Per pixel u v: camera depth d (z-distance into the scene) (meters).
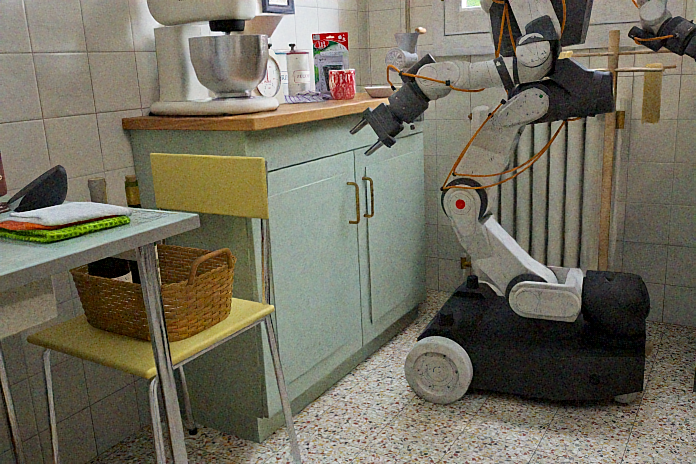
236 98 1.660
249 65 1.619
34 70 1.514
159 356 1.113
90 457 1.746
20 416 1.561
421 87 1.654
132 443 1.819
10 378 1.530
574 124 2.288
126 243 0.969
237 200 1.500
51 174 1.121
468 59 2.585
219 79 1.616
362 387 2.068
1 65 1.446
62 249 0.908
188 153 1.663
